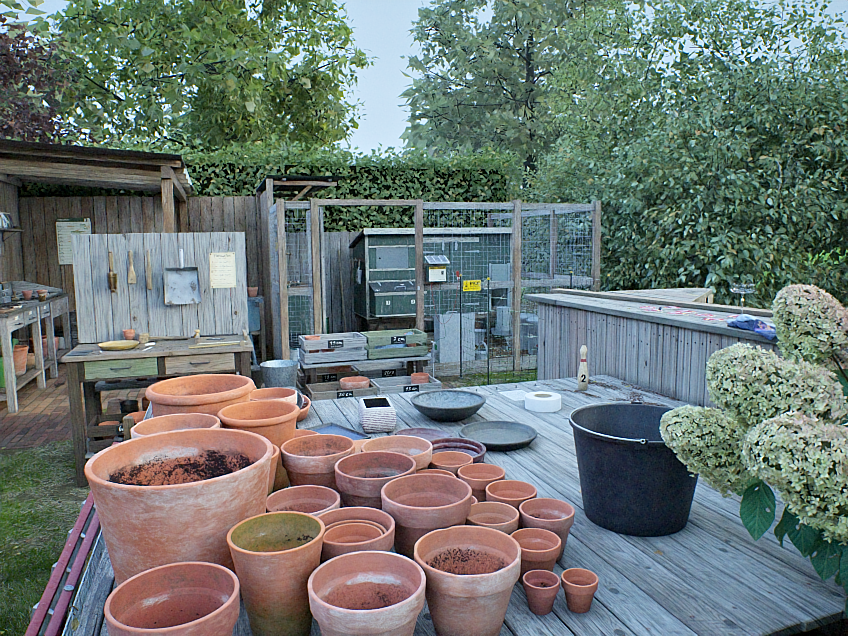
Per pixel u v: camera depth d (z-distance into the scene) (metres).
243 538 1.172
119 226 8.234
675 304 3.374
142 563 1.165
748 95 7.135
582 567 1.391
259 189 8.501
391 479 1.454
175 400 1.902
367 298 8.475
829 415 1.034
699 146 7.154
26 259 7.923
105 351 3.787
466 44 18.350
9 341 5.318
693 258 7.023
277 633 1.102
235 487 1.196
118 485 1.128
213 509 1.171
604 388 3.078
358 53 13.866
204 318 4.299
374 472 1.632
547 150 23.027
